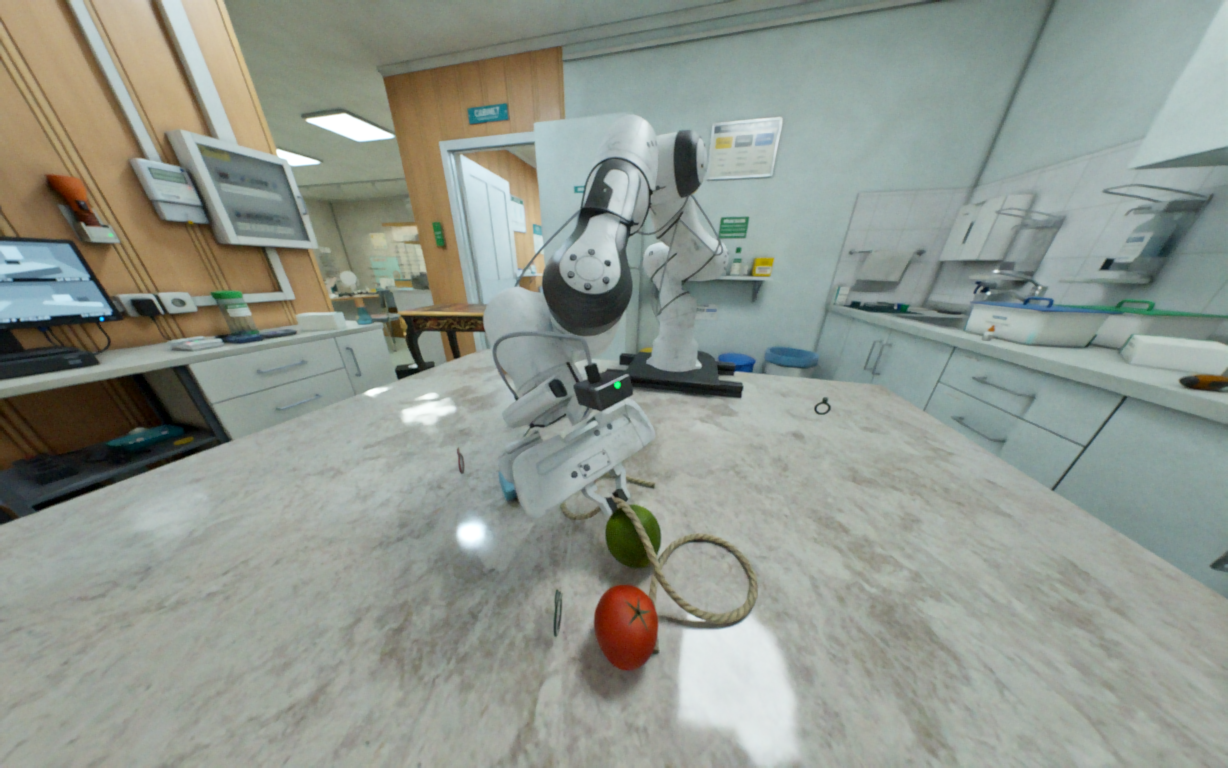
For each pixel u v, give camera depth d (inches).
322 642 11.38
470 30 76.50
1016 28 59.85
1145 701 10.08
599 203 13.37
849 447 24.53
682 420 28.61
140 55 45.37
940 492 19.61
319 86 101.17
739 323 94.36
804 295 86.92
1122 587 13.77
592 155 68.88
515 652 11.15
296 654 11.02
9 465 39.50
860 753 8.91
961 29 61.60
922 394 49.65
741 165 78.95
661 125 80.16
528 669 10.69
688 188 21.24
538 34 77.52
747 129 75.88
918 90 66.27
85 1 41.01
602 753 8.85
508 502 18.30
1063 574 14.33
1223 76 29.91
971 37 61.67
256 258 59.75
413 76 90.84
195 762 8.60
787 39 68.31
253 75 95.76
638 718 9.55
